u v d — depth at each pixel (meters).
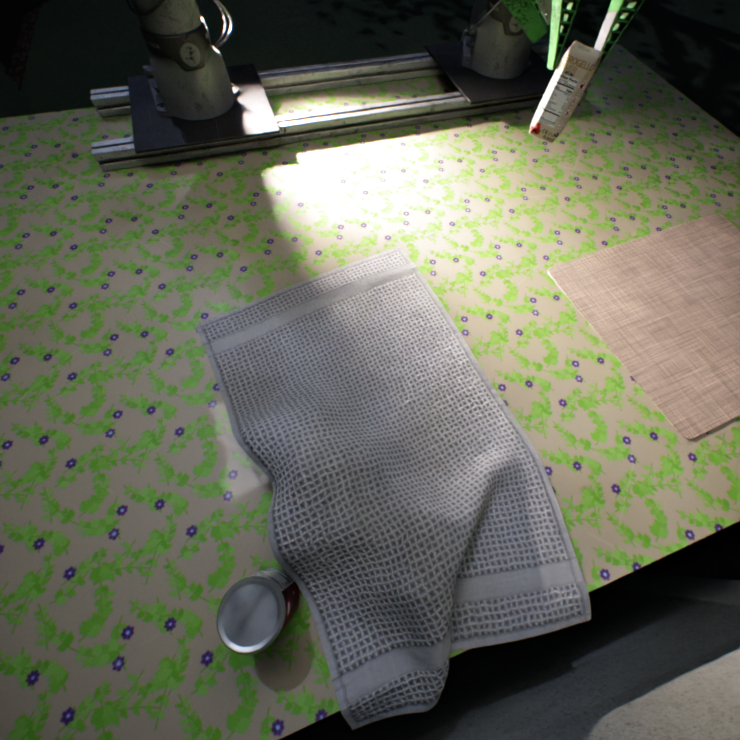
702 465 0.545
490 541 0.480
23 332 0.587
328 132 0.854
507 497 0.507
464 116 0.935
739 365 0.629
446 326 0.633
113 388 0.552
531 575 0.465
